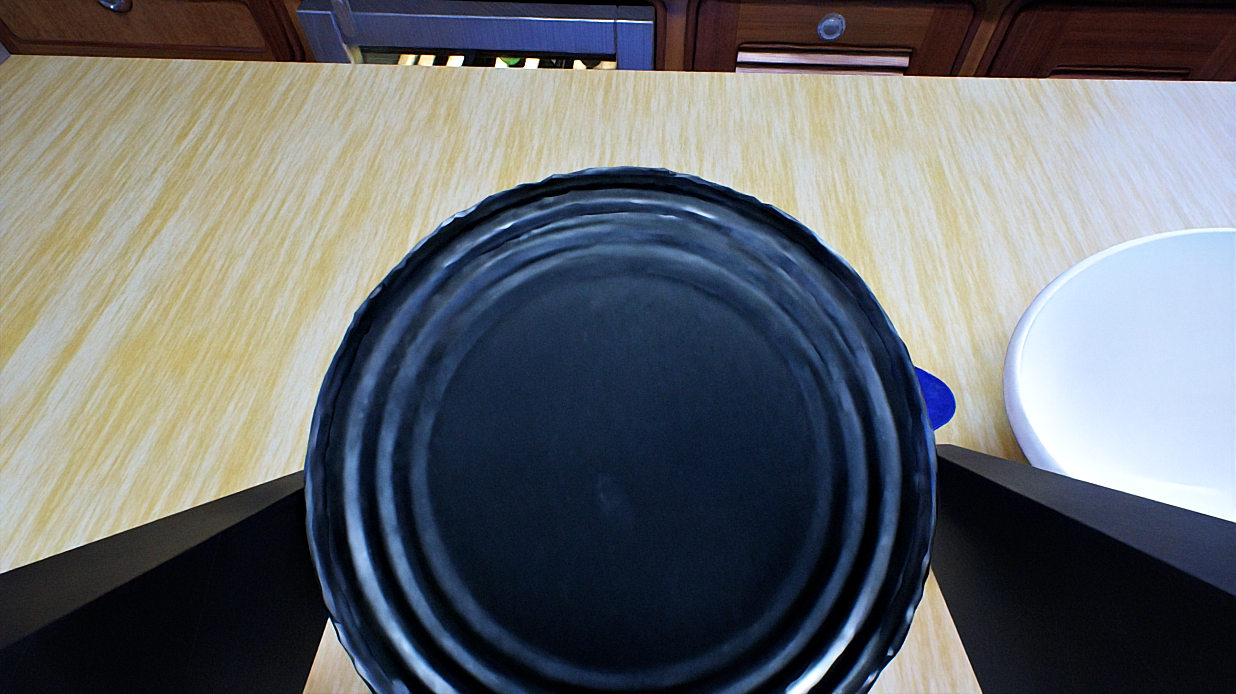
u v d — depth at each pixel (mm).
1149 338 379
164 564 63
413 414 94
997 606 80
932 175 489
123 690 58
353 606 88
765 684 89
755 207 99
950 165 495
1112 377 371
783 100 545
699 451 95
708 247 100
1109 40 737
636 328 98
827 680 89
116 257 453
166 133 531
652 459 95
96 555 66
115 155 516
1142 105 533
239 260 450
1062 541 67
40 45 852
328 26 764
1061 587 67
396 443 93
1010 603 77
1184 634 52
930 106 537
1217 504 327
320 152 515
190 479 358
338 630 85
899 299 422
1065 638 67
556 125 530
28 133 533
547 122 532
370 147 517
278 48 827
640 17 734
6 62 591
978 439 365
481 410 95
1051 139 511
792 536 93
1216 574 52
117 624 57
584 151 511
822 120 529
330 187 491
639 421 96
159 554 65
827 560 93
